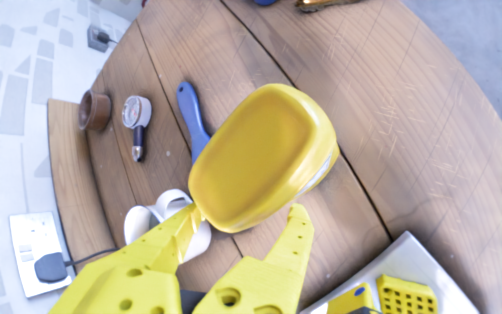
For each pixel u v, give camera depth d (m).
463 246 0.132
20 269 0.209
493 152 0.120
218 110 0.264
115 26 0.914
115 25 0.919
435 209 0.149
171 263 0.080
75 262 0.285
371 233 0.178
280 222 0.223
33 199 0.309
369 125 0.181
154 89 0.329
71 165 0.398
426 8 0.743
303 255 0.070
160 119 0.318
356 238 0.185
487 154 0.124
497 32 0.549
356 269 0.183
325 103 0.202
